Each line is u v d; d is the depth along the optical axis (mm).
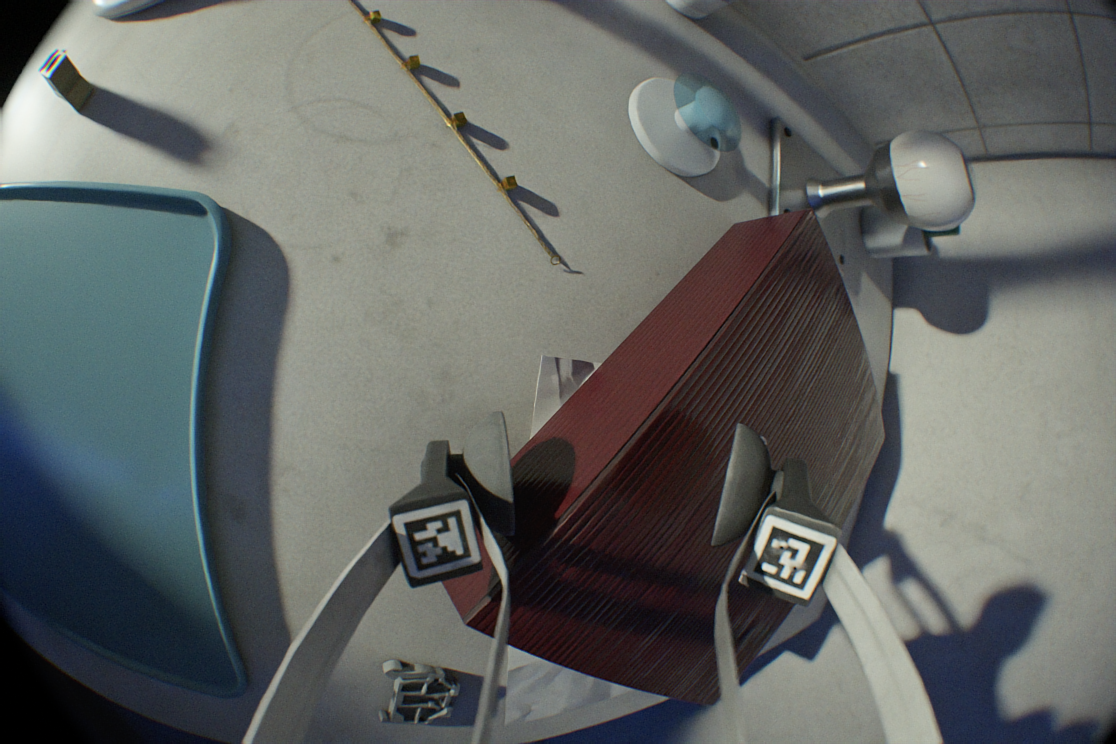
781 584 83
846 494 212
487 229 142
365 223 118
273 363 106
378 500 126
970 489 270
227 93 79
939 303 331
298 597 108
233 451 98
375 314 123
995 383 268
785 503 88
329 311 115
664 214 185
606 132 165
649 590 128
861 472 222
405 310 129
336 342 117
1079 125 116
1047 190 204
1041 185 210
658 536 127
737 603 159
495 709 152
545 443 147
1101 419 153
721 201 205
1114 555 96
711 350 133
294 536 109
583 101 157
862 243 314
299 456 111
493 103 136
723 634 60
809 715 314
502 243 145
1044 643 128
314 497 114
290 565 107
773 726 342
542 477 131
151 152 66
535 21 140
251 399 102
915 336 353
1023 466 225
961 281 309
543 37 143
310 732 98
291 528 109
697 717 440
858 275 308
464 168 134
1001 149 232
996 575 215
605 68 162
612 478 115
